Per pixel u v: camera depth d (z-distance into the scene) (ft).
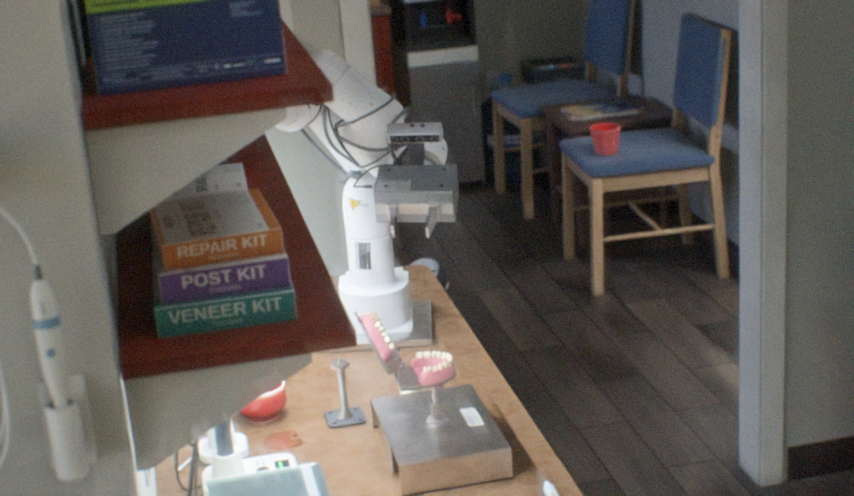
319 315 5.096
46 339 4.282
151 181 4.643
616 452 12.885
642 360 14.806
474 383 7.601
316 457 6.898
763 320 11.584
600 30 19.971
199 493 6.625
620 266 17.583
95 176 4.598
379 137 7.926
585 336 15.530
